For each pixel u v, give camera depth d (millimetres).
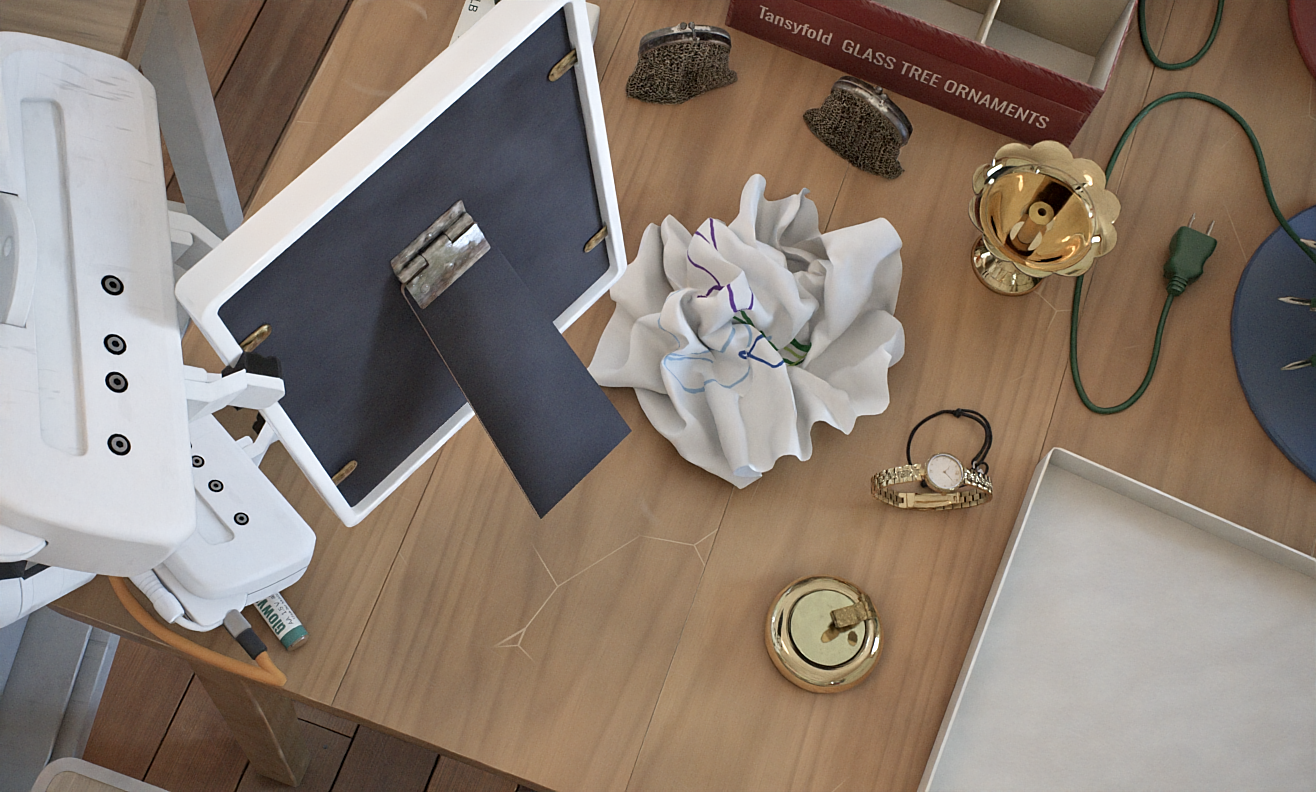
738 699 1016
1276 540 1087
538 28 682
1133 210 1162
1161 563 1071
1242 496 1095
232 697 1315
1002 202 1096
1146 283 1143
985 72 1121
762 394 1055
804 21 1144
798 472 1071
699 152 1145
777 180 1143
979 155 1166
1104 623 1053
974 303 1125
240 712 1368
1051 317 1127
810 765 1007
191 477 617
